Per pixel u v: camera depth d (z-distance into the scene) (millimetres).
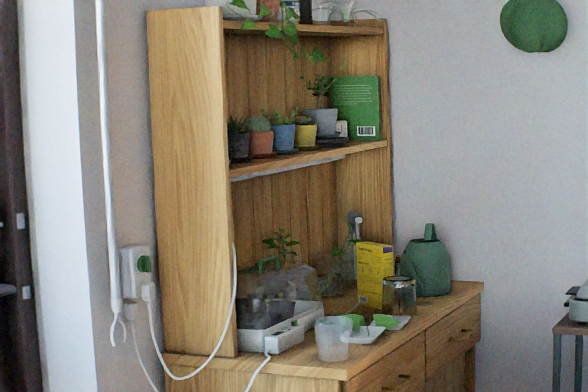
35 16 2068
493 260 2987
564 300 2922
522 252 2951
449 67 2960
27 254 2136
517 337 2989
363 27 2832
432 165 3019
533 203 2921
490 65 2915
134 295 2160
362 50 2986
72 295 2121
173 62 2219
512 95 2903
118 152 2181
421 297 2798
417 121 3018
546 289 2938
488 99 2930
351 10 3048
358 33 2803
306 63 2881
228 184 2220
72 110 2062
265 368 2219
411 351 2484
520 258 2956
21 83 2101
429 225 2883
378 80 2945
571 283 2909
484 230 2985
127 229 2217
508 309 2988
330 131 2784
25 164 2123
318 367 2173
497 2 2882
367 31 2854
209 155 2215
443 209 3024
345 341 2350
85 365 2134
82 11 2057
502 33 2889
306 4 2924
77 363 2141
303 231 2892
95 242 2121
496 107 2925
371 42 2972
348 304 2744
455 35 2941
